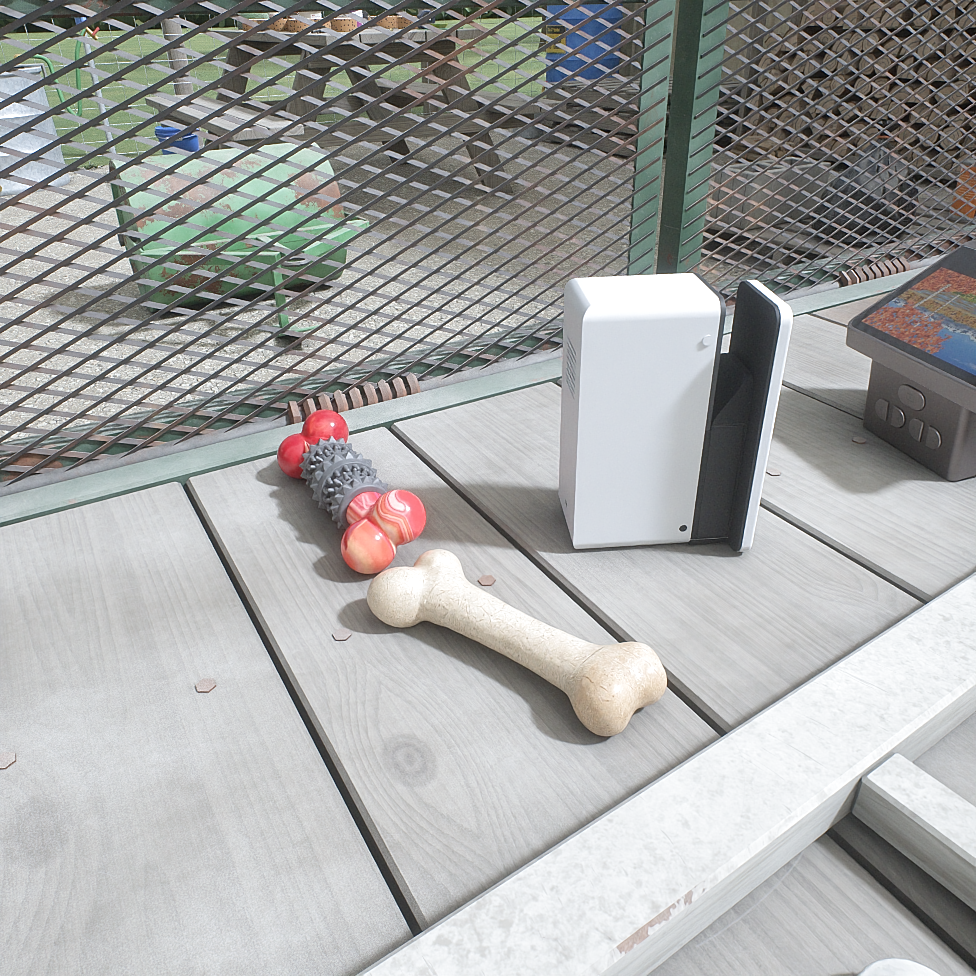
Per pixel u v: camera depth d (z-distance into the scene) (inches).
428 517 24.32
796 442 27.81
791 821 13.41
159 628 20.19
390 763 16.43
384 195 28.20
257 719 17.52
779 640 19.29
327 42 123.89
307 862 14.56
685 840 13.06
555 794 15.70
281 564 22.41
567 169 186.01
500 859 14.53
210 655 19.30
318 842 14.90
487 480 26.08
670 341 19.37
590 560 22.22
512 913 12.06
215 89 24.23
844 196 40.29
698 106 33.34
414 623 19.71
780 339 18.84
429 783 15.98
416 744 16.84
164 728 17.36
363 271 29.17
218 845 14.89
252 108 176.25
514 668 18.70
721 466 21.30
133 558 22.81
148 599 21.20
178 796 15.85
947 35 153.59
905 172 101.53
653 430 20.59
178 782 16.13
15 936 13.50
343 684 18.38
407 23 144.81
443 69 146.41
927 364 24.49
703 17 31.60
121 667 19.01
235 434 29.12
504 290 32.59
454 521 24.10
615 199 33.37
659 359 19.59
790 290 41.11
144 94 23.29
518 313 33.40
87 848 14.90
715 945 13.12
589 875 12.57
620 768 16.20
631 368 19.65
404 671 18.70
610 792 15.71
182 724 17.45
